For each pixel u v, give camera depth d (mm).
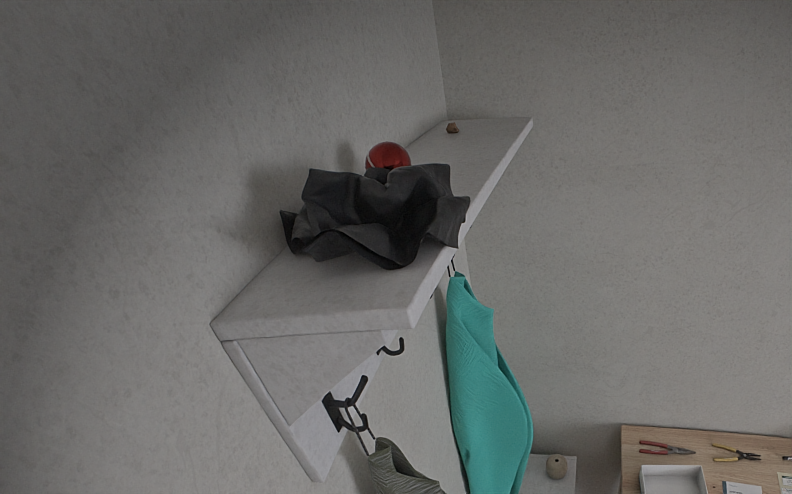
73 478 215
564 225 1015
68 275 195
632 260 1081
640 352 1332
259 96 315
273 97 332
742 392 1422
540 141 846
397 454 620
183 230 274
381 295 325
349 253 351
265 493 424
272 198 368
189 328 299
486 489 1331
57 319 193
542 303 1213
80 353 211
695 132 800
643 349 1321
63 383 203
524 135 697
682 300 1166
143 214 237
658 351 1322
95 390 225
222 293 329
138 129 215
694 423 1565
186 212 273
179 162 255
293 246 366
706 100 743
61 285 192
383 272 349
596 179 912
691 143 821
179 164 255
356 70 455
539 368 1415
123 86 196
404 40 556
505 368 1055
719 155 834
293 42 336
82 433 219
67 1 147
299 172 399
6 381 170
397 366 750
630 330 1268
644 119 790
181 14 217
